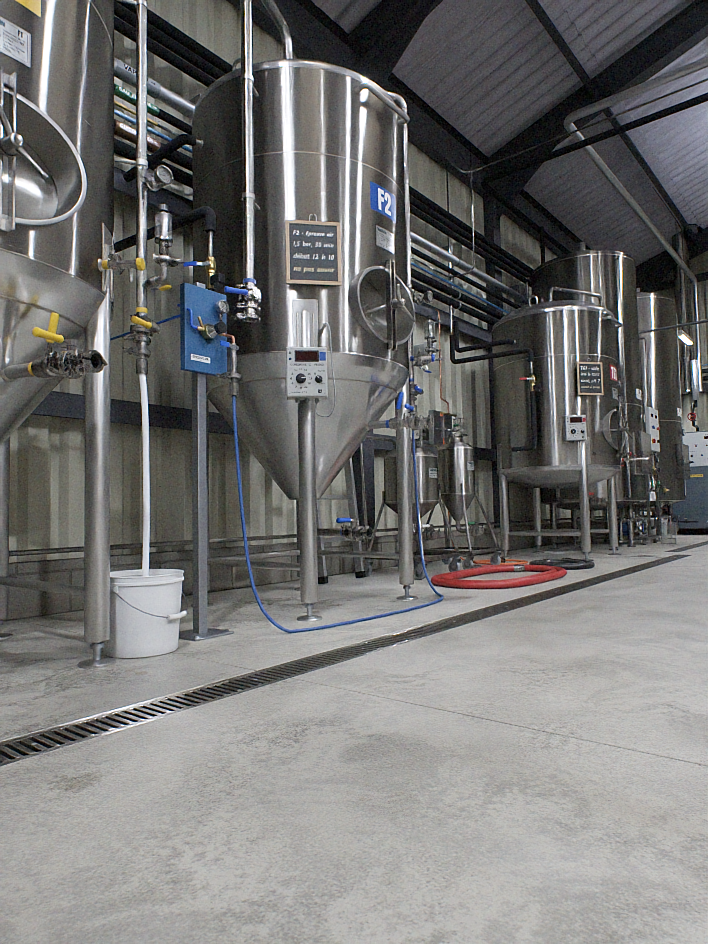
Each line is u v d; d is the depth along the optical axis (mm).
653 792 1024
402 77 5713
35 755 1236
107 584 1984
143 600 2052
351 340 2827
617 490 6462
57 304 1841
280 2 4430
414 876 803
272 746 1257
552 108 6537
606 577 4090
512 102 6282
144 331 2232
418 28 4755
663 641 2146
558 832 904
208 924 717
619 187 6681
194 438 2457
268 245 2798
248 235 2681
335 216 2832
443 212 5830
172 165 3532
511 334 5689
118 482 3414
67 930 712
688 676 1706
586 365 5403
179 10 3893
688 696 1529
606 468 5445
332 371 2596
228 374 2441
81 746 1278
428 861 836
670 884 775
